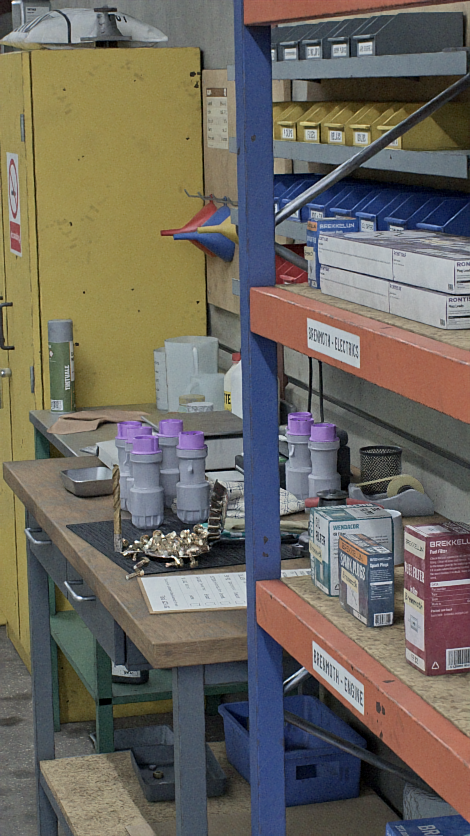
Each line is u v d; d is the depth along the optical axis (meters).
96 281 5.237
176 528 3.594
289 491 3.764
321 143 3.684
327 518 2.619
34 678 4.319
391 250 2.296
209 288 5.239
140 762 4.301
